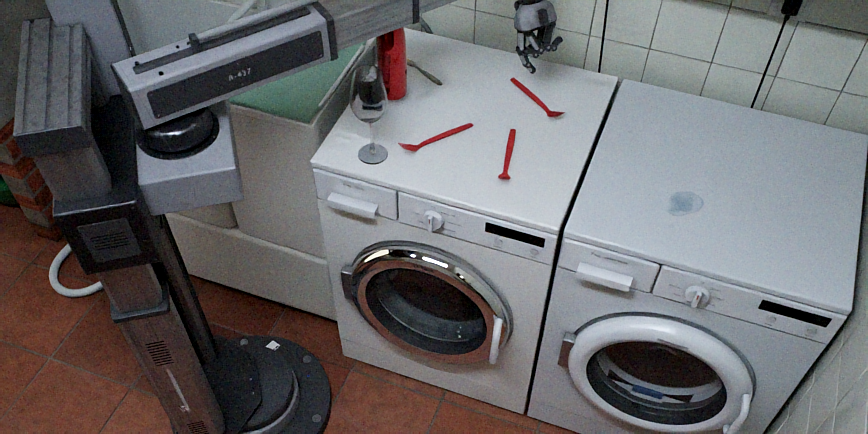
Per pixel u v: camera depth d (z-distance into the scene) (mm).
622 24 1954
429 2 1640
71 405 2439
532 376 2281
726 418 1953
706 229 1720
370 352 2446
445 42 2106
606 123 1921
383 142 1880
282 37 1488
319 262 2336
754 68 1917
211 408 2092
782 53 1863
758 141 1883
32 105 1337
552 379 2189
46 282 2720
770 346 1765
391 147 1870
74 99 1346
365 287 2099
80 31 1458
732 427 1903
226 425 2222
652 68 2017
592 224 1728
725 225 1727
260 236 2341
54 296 2684
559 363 2063
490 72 2033
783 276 1644
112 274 1610
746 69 1927
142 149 1530
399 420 2410
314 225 2201
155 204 1528
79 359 2537
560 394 2233
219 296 2684
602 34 1957
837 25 1768
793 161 1843
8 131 2461
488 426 2398
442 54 2076
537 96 1978
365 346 2430
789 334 1714
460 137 1890
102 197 1444
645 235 1710
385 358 2441
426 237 1910
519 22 1788
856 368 1509
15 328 2607
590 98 1974
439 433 2384
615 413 2120
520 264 1860
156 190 1501
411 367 2426
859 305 1613
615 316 1894
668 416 2080
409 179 1808
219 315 2638
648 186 1796
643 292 1781
